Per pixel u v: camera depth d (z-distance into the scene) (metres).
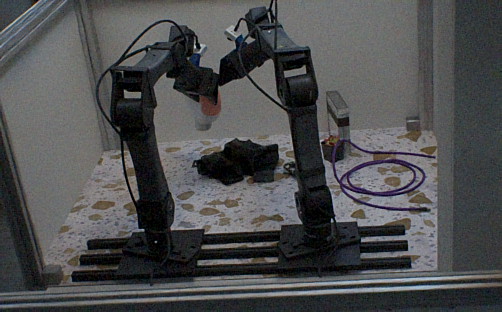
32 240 1.810
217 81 2.087
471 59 0.902
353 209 2.026
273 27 1.919
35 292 0.730
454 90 0.921
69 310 0.707
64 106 2.187
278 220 2.017
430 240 1.858
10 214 1.774
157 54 1.834
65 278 1.878
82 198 2.245
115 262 1.910
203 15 2.340
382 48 2.341
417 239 1.868
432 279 0.683
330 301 0.688
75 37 2.315
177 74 1.952
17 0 3.774
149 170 1.782
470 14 0.879
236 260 1.870
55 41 2.148
